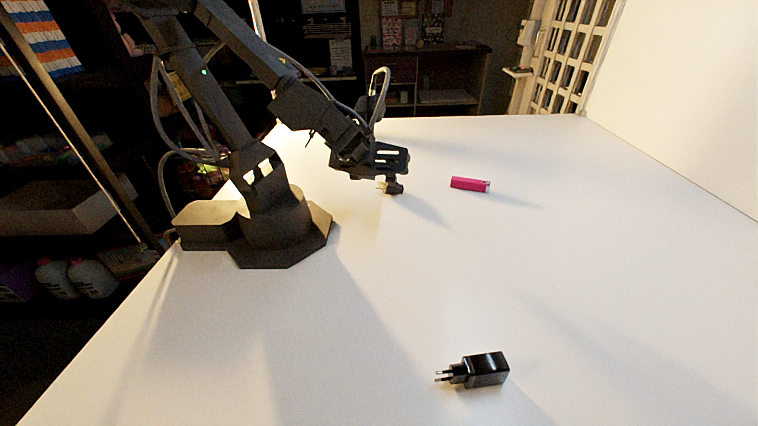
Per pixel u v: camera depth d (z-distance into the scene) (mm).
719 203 628
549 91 1529
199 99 438
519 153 853
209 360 389
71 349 1367
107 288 1409
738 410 324
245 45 368
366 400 344
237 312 448
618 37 919
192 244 564
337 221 622
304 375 369
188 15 2730
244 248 550
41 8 965
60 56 1022
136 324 437
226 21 367
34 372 1286
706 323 408
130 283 1485
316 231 583
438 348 392
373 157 516
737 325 404
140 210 1359
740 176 603
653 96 800
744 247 522
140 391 360
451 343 397
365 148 473
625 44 892
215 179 1338
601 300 443
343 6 2675
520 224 594
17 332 1449
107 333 426
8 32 754
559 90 1398
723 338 390
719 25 638
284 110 393
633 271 486
